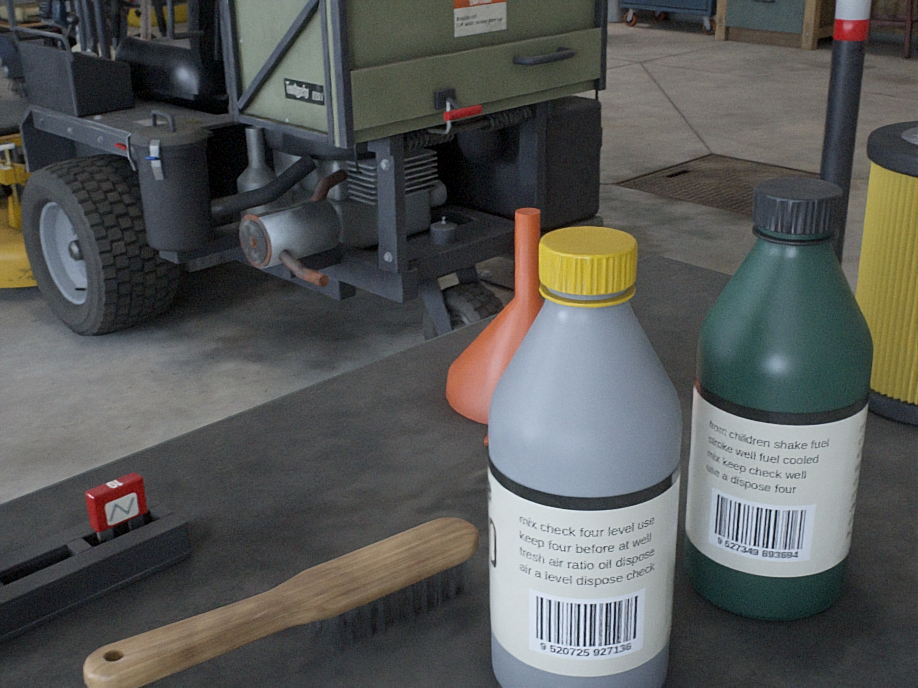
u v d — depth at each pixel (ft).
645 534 1.523
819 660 1.752
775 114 17.594
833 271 1.687
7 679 1.750
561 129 9.196
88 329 9.632
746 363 1.688
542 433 1.470
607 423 1.455
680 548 2.041
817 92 19.093
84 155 10.745
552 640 1.575
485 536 2.090
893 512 2.135
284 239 7.951
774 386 1.676
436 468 2.325
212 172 9.826
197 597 1.935
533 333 1.515
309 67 7.358
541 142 8.712
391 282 8.180
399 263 8.037
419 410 2.568
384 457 2.372
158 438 8.170
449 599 1.916
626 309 1.491
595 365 1.460
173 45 9.706
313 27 7.211
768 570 1.791
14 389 8.981
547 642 1.580
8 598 1.820
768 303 1.679
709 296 3.182
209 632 1.646
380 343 9.673
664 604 1.608
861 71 8.541
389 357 2.842
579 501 1.480
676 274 3.351
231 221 10.233
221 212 8.717
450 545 1.857
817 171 14.473
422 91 7.537
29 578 1.870
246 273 11.372
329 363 9.315
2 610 1.814
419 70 7.471
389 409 2.576
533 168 8.776
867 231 2.472
